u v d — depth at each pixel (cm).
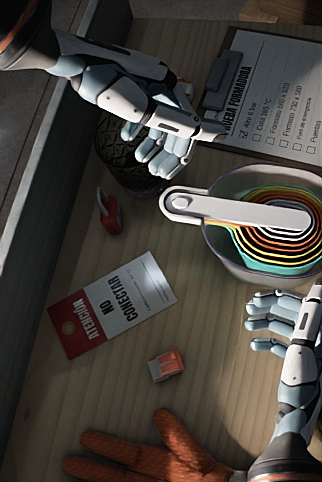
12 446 53.3
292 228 46.6
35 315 57.0
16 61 27.6
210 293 56.0
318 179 58.7
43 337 57.7
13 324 52.0
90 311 57.7
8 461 52.7
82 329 57.1
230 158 62.1
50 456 52.1
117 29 69.3
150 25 73.9
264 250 49.6
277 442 32.9
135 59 30.8
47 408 54.3
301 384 34.0
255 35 68.8
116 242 60.6
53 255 59.8
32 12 26.2
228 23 71.2
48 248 58.2
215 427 50.2
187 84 66.2
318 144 60.1
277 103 63.5
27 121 182.6
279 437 33.1
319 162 59.1
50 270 59.5
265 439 48.8
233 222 48.6
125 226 61.2
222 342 53.6
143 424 51.7
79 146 62.8
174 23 73.1
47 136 54.0
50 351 56.9
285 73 65.2
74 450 51.9
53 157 56.1
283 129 61.8
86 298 58.4
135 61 30.5
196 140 35.8
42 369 56.2
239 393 51.1
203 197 49.7
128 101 30.3
